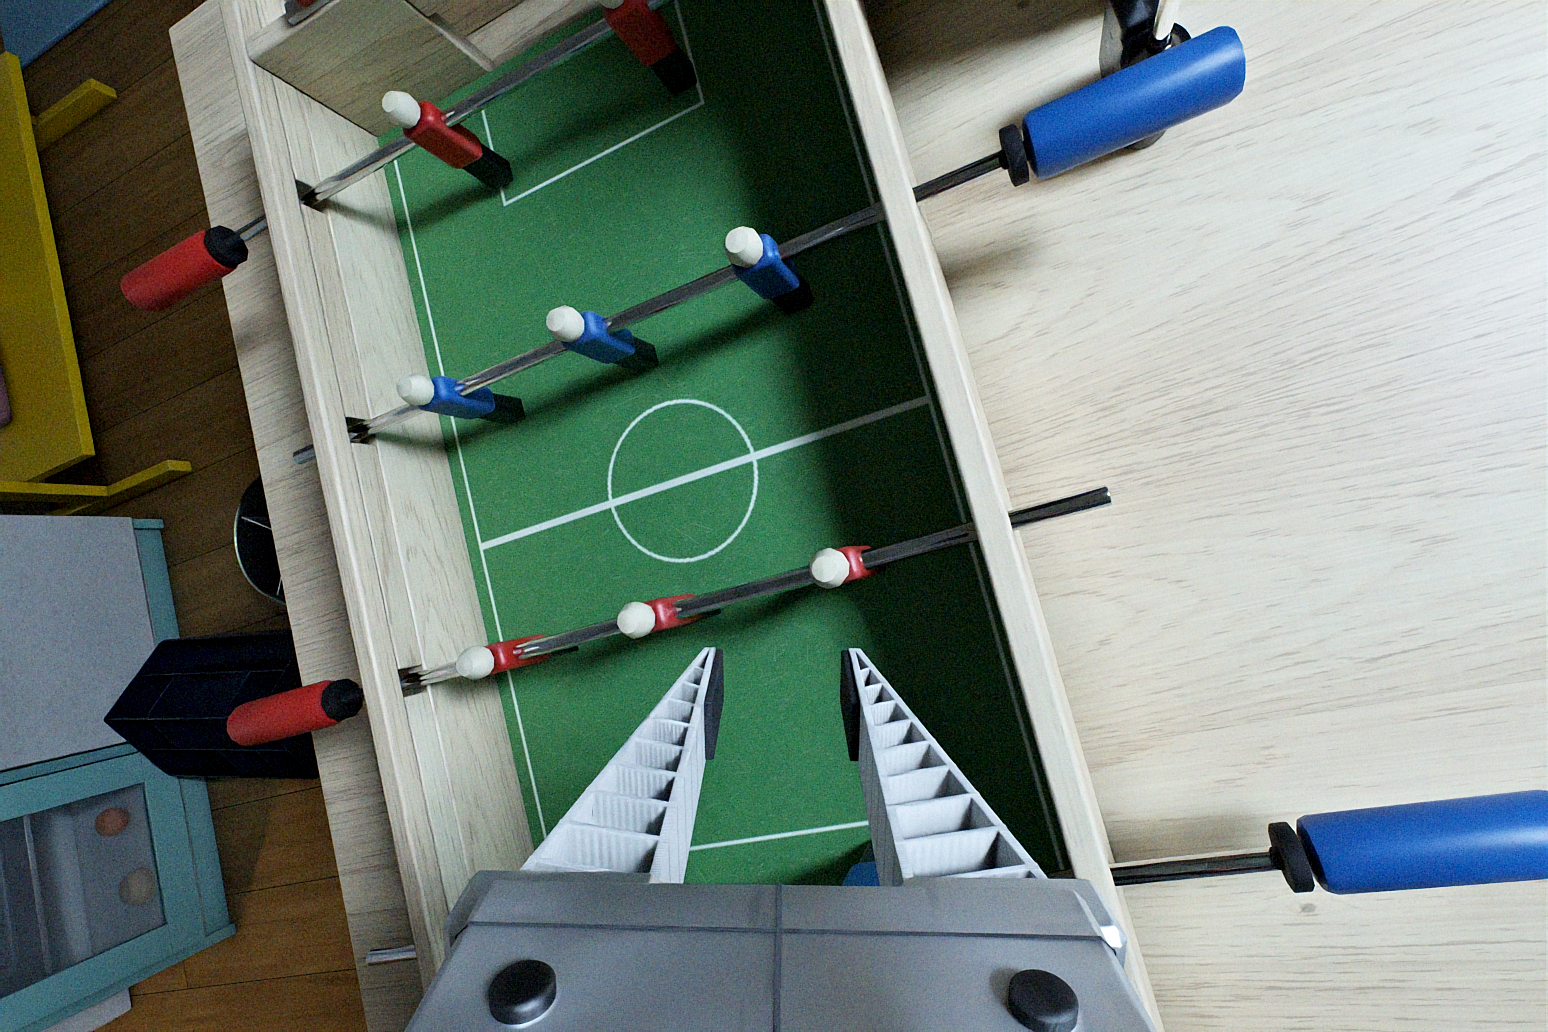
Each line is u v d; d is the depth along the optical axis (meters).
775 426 0.388
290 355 0.547
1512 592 0.310
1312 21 0.334
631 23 0.346
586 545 0.426
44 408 1.280
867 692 0.176
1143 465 0.356
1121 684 0.359
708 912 0.083
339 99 0.443
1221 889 0.345
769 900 0.084
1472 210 0.315
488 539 0.449
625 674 0.417
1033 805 0.344
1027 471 0.374
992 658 0.351
